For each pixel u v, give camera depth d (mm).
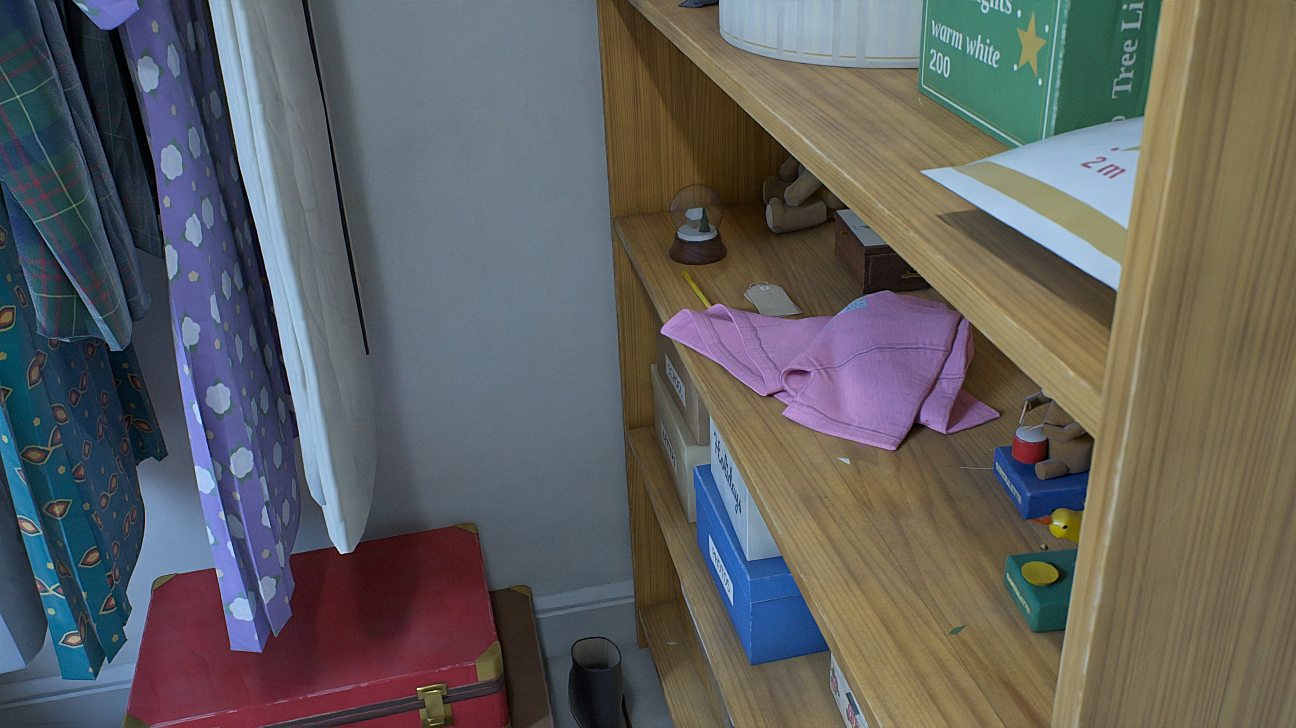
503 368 1863
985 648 883
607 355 1891
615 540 2059
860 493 1073
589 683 1820
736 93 969
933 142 790
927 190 707
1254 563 506
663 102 1681
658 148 1711
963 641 891
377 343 1799
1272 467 482
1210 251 427
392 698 1599
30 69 1019
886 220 681
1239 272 434
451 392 1863
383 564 1815
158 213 1513
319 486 1246
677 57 1656
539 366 1875
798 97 907
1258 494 487
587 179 1751
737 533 1419
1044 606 882
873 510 1048
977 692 843
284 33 1107
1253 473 481
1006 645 885
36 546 1242
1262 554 504
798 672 1394
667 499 1729
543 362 1873
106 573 1329
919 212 674
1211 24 386
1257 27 390
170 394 1767
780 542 1025
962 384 1196
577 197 1760
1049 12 698
